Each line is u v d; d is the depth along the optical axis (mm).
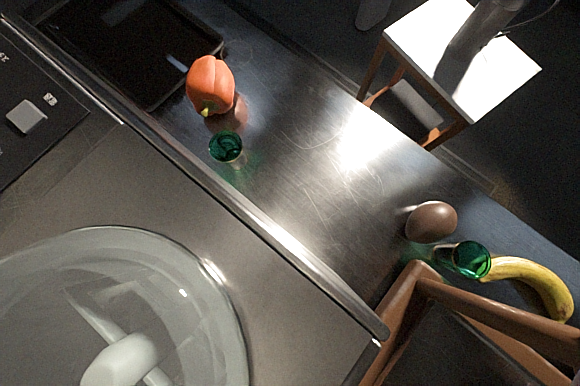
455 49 593
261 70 397
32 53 161
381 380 249
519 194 1178
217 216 138
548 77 1330
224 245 134
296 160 362
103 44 399
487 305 178
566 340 124
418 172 360
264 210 345
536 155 1225
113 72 387
